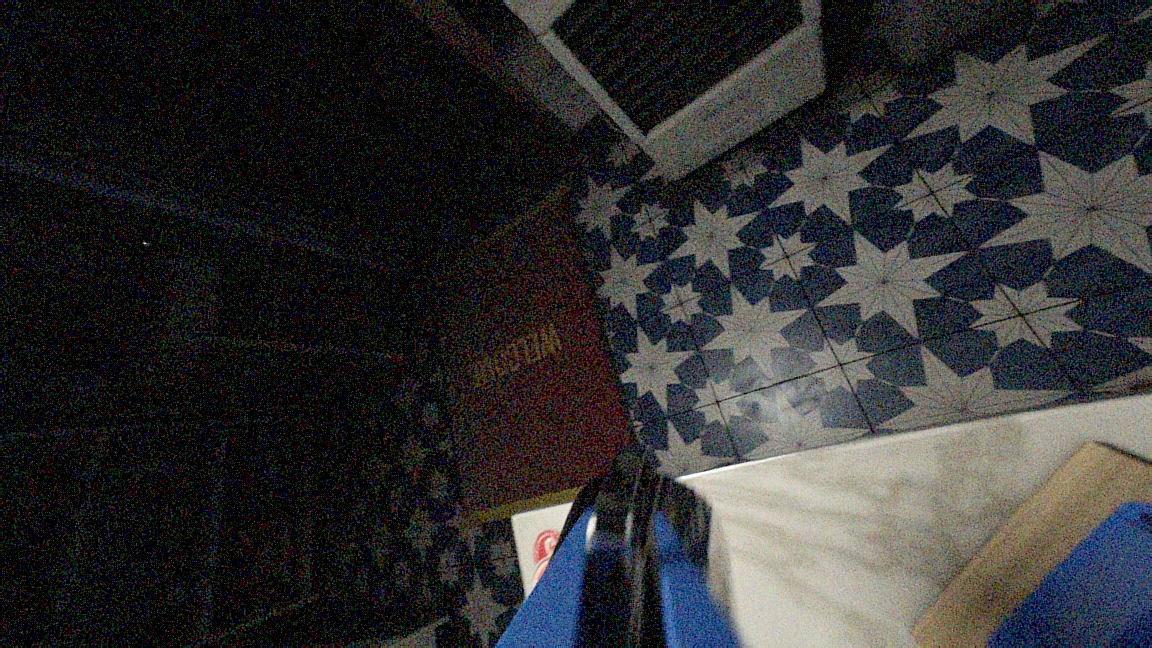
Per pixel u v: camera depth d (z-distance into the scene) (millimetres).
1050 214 837
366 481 2029
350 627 1772
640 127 1018
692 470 1143
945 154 937
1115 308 779
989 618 290
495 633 1446
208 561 1829
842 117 1062
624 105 970
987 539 301
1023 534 286
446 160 2046
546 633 107
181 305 1369
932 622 303
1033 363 818
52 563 1601
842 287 1005
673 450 1182
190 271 1426
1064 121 851
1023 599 283
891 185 981
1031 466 294
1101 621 229
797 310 1053
